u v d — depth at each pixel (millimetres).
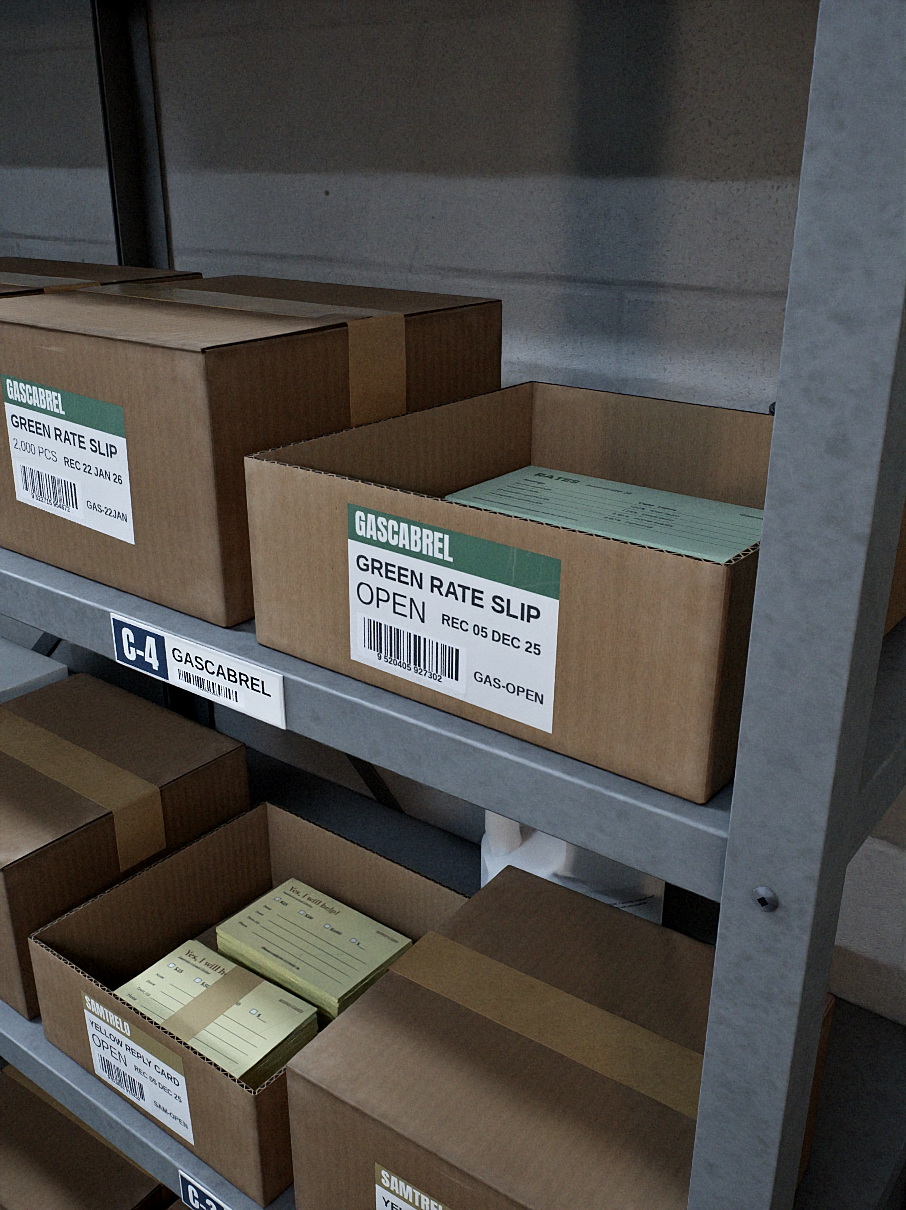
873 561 357
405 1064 673
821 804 385
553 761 471
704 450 662
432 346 679
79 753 1018
